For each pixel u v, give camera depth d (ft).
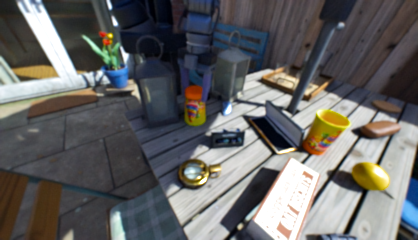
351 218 1.164
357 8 3.550
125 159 4.181
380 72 3.555
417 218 1.841
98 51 5.529
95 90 7.053
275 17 5.090
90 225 2.950
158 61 1.474
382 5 3.222
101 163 4.042
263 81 2.905
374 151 1.640
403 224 1.843
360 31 3.622
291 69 3.548
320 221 1.073
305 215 0.915
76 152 4.275
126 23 2.012
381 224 1.077
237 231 1.059
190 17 1.234
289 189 1.039
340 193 1.245
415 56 3.087
